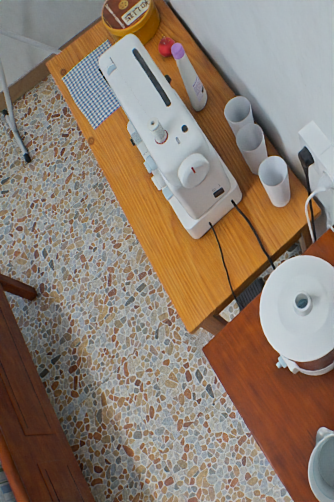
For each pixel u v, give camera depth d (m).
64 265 1.885
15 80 2.089
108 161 1.145
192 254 1.061
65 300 1.841
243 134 1.033
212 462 1.645
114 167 1.139
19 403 1.333
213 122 1.159
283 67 0.748
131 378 1.740
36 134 2.085
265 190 1.097
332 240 0.959
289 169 1.109
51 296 1.849
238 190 1.046
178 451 1.659
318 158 0.761
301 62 0.661
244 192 1.098
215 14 0.926
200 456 1.652
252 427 0.864
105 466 1.651
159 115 0.824
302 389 0.880
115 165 1.140
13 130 2.062
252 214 1.082
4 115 2.095
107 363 1.760
